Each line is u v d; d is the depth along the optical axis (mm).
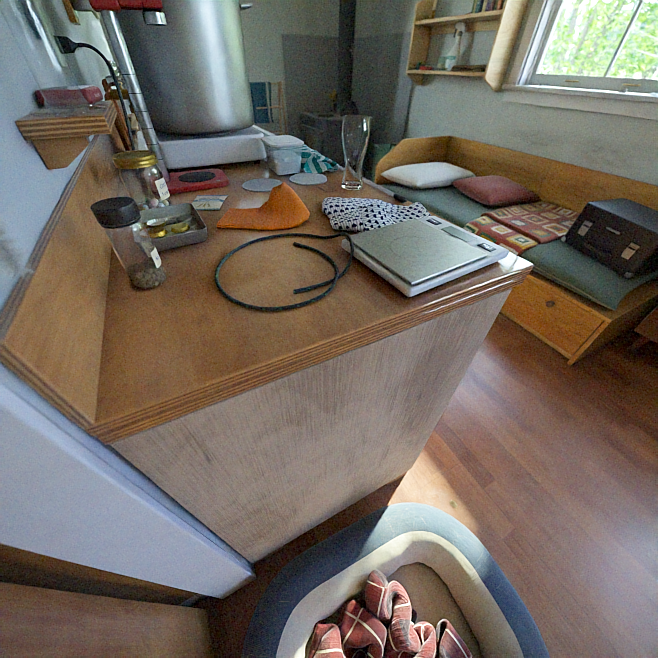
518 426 1160
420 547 743
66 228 307
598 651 700
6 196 236
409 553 747
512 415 1197
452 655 620
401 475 996
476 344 527
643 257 1199
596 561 836
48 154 329
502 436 1127
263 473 444
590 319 1262
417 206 563
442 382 569
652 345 1514
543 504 950
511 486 991
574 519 917
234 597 772
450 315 408
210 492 402
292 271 411
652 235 1157
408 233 453
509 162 2024
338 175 773
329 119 2600
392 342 379
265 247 464
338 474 625
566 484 997
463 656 624
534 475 1019
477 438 1120
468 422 1171
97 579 409
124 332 314
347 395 413
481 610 660
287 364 305
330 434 470
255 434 362
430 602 728
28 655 267
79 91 370
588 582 801
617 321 1266
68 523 261
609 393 1283
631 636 719
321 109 3294
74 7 829
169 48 616
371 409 485
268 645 605
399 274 365
